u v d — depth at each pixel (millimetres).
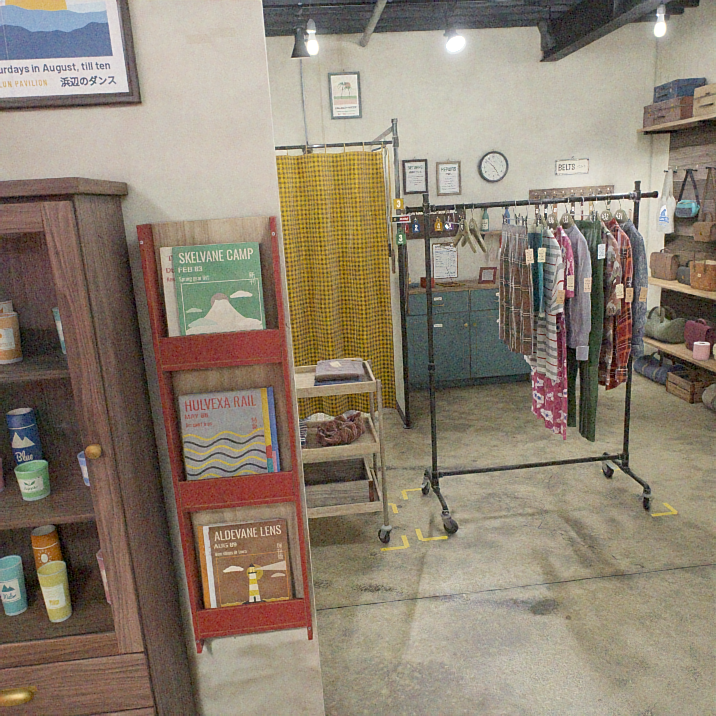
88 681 1471
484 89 5418
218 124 1553
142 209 1581
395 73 5315
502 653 2372
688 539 3045
